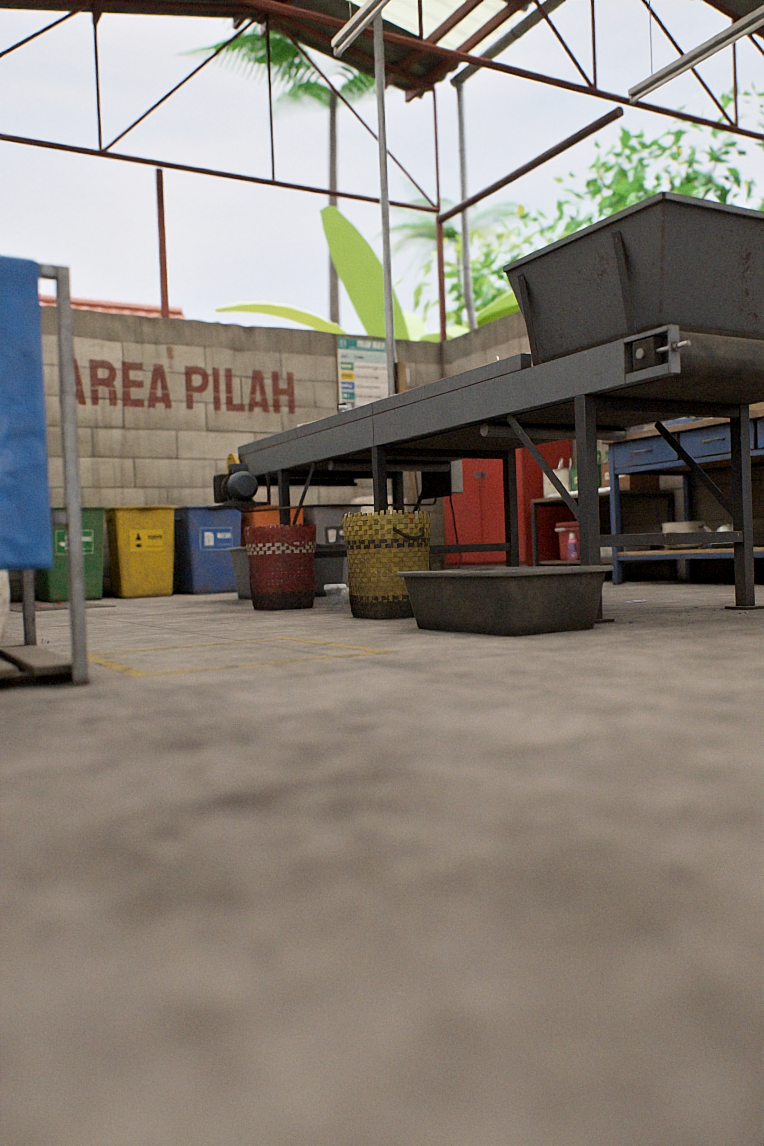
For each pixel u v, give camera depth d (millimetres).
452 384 3361
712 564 5725
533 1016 450
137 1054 429
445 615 2684
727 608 3142
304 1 7525
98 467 6775
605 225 2586
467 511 7149
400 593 3304
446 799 853
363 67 8262
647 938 535
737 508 3118
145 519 6410
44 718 1403
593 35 6203
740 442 3096
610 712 1270
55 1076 413
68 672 1799
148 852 730
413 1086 395
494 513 6853
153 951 543
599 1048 419
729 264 2617
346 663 1976
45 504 1725
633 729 1146
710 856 670
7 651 2114
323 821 797
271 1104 386
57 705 1531
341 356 7706
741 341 2679
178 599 5865
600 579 2563
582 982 483
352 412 4027
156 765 1045
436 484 4777
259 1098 390
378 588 3287
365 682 1667
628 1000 462
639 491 5812
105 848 745
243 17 7574
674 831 732
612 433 3520
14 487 1699
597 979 486
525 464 6568
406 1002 469
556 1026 440
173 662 2129
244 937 558
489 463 6879
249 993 485
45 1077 413
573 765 968
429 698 1454
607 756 1003
